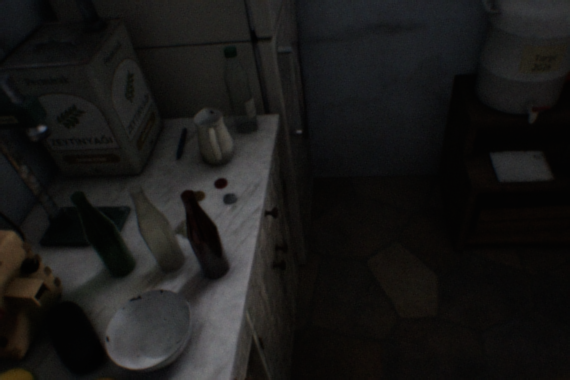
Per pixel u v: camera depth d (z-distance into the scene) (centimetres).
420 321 171.8
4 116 80.4
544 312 168.5
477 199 183.8
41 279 78.4
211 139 106.9
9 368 82.0
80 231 103.8
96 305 89.8
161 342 81.4
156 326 83.9
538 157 169.4
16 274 79.7
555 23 136.0
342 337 170.9
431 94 195.4
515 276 180.8
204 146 113.5
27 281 78.4
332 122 211.4
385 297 181.3
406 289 182.6
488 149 176.6
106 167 116.6
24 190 113.3
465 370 156.4
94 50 97.5
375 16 173.0
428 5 168.0
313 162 231.1
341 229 209.9
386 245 200.2
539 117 159.3
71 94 100.6
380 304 179.1
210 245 97.8
